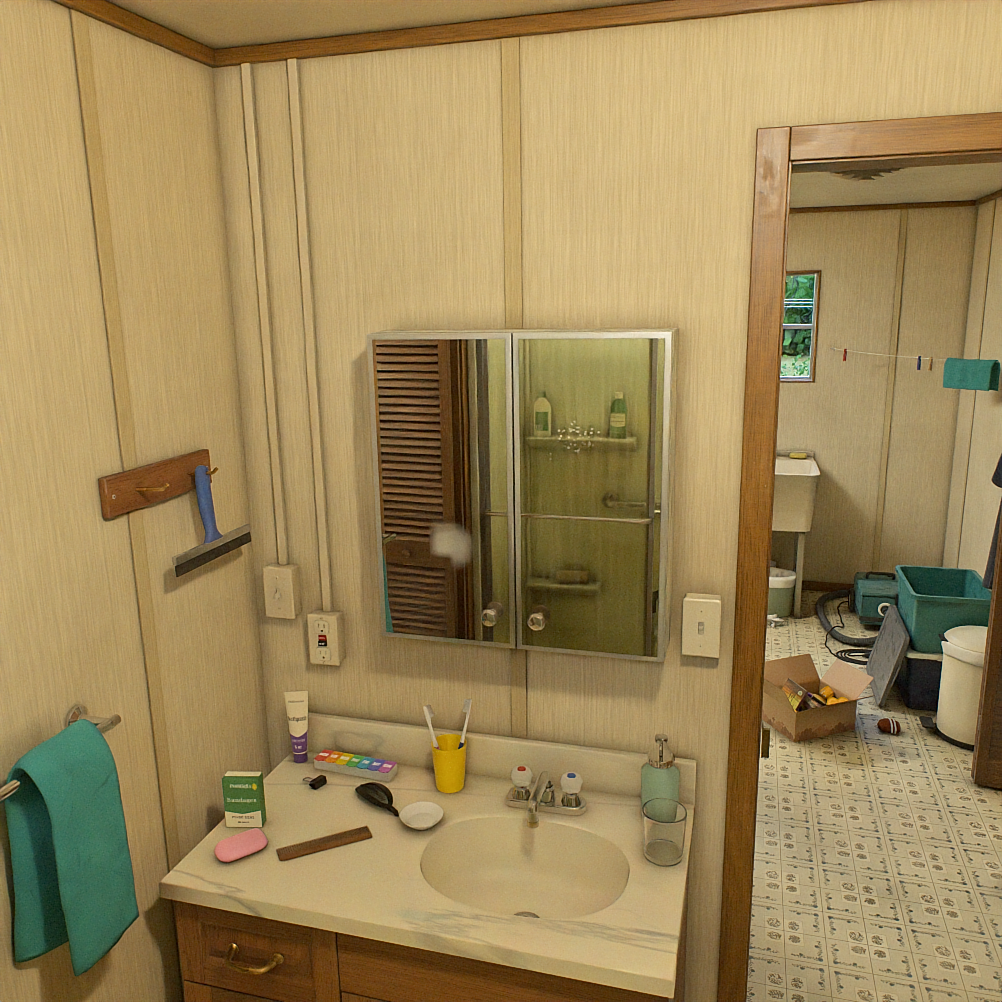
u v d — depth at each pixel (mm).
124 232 1510
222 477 1825
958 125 1394
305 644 1966
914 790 3273
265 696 2028
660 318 1598
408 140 1653
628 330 1512
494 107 1597
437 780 1819
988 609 3712
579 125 1563
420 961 1459
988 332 4466
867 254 5001
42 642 1374
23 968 1367
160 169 1593
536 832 1726
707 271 1558
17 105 1282
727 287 1554
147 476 1571
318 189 1723
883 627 4250
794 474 4813
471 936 1405
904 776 3369
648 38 1501
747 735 1714
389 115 1653
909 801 3203
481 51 1582
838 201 4730
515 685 1836
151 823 1653
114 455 1511
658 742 1677
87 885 1319
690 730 1757
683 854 1602
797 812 3147
